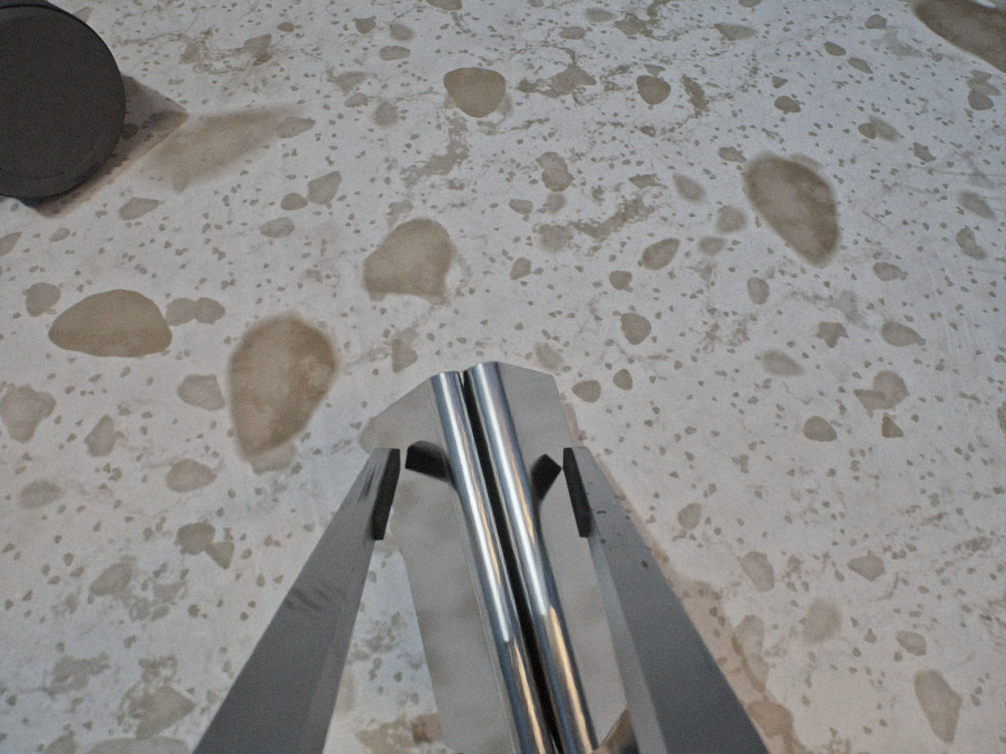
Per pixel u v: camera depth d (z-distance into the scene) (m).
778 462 0.241
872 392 0.257
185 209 0.270
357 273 0.263
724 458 0.240
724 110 0.320
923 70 0.345
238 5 0.326
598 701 0.143
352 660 0.201
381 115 0.301
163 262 0.258
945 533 0.234
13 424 0.225
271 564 0.212
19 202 0.265
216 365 0.241
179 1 0.324
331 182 0.282
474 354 0.251
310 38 0.320
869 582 0.224
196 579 0.208
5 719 0.187
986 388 0.262
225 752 0.079
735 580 0.221
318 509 0.221
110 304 0.248
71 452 0.222
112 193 0.270
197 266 0.258
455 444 0.147
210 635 0.201
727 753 0.080
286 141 0.290
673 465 0.237
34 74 0.228
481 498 0.145
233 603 0.206
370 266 0.264
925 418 0.254
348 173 0.284
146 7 0.321
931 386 0.260
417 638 0.206
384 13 0.332
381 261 0.266
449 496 0.149
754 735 0.083
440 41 0.326
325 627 0.101
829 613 0.219
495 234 0.276
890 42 0.353
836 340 0.266
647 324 0.263
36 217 0.263
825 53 0.345
